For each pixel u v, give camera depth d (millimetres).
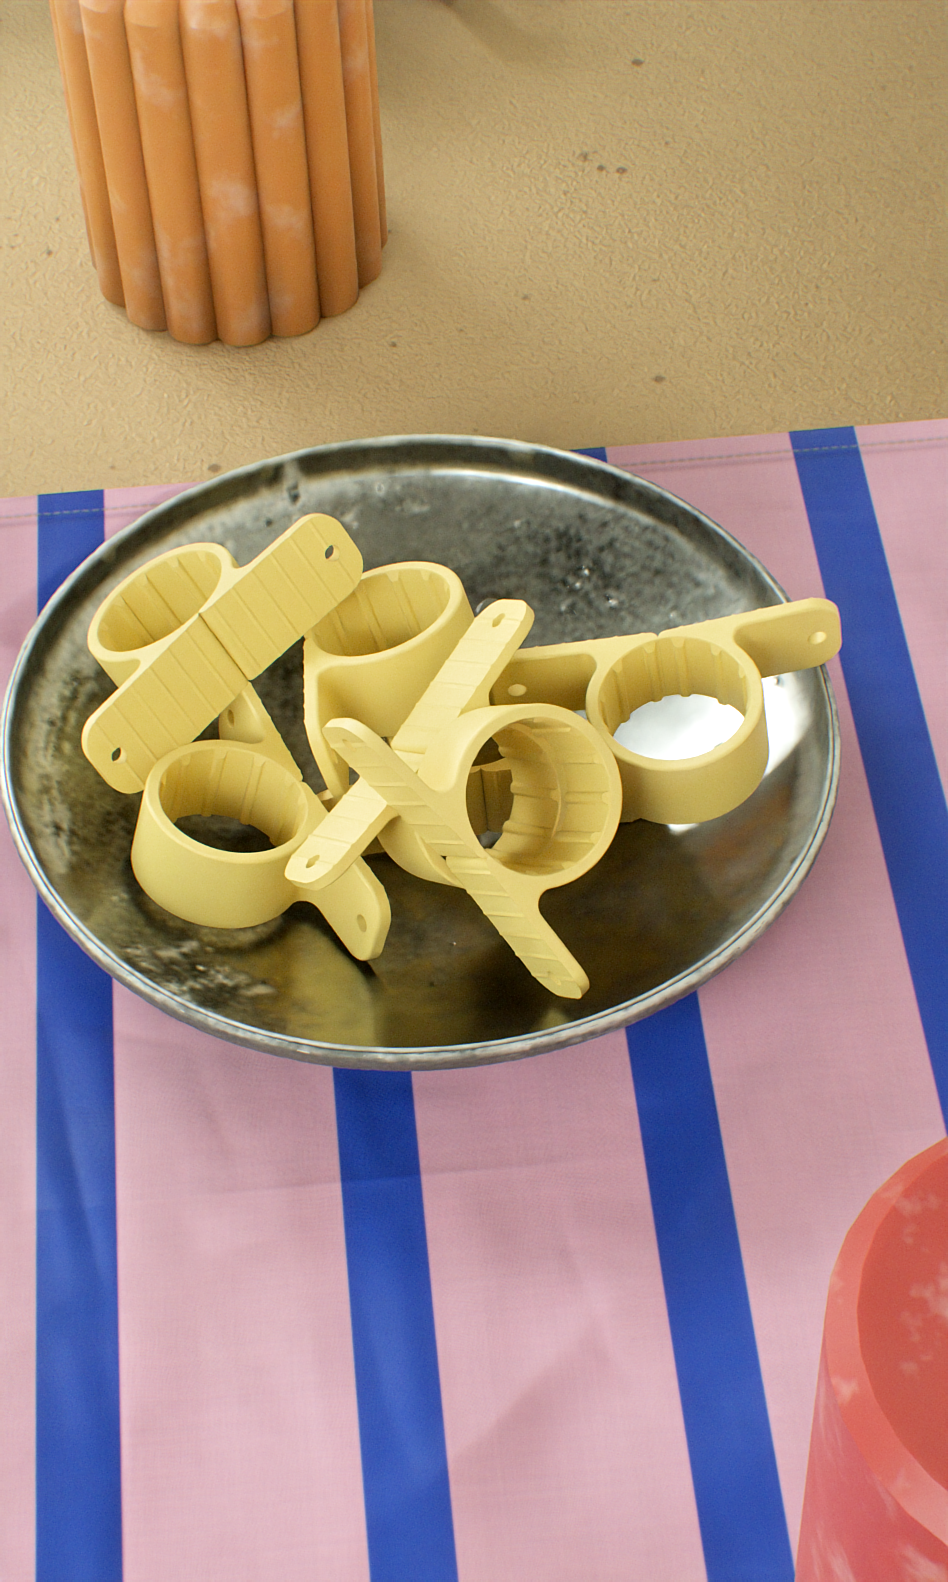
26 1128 608
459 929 632
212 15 680
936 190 784
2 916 642
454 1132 604
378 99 743
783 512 711
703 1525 549
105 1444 563
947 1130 601
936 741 665
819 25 830
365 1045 597
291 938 629
